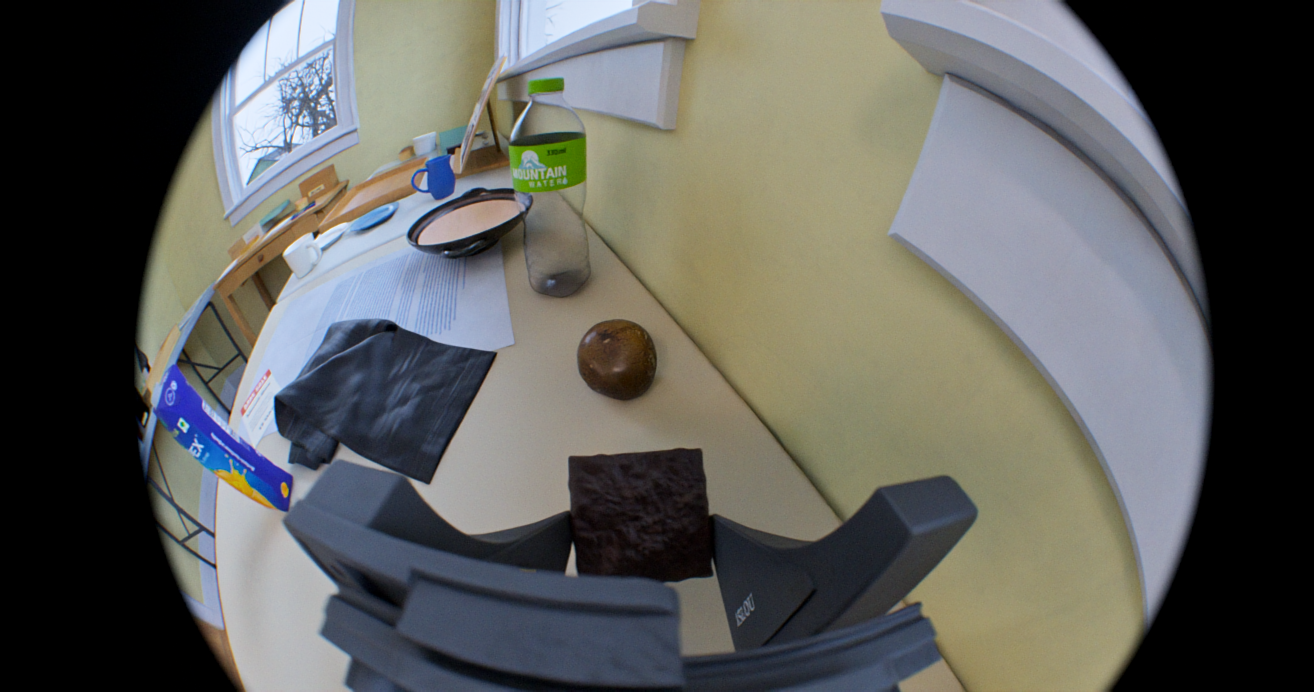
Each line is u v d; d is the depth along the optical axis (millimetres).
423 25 527
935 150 73
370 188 617
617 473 132
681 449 139
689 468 137
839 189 129
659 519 129
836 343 168
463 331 269
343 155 733
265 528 100
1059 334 55
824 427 196
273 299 819
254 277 627
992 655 85
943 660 116
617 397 226
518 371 247
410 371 229
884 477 162
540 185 215
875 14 61
